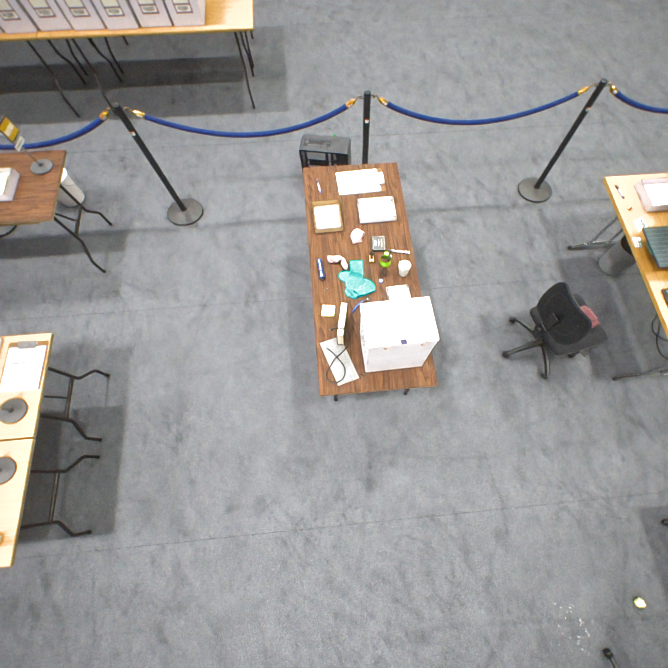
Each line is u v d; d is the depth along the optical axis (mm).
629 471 2601
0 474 1835
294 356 2842
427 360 2041
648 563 2412
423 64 3948
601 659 2237
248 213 3275
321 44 4027
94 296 2983
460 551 2418
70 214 3241
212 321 2927
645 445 2662
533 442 2656
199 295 3001
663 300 2226
